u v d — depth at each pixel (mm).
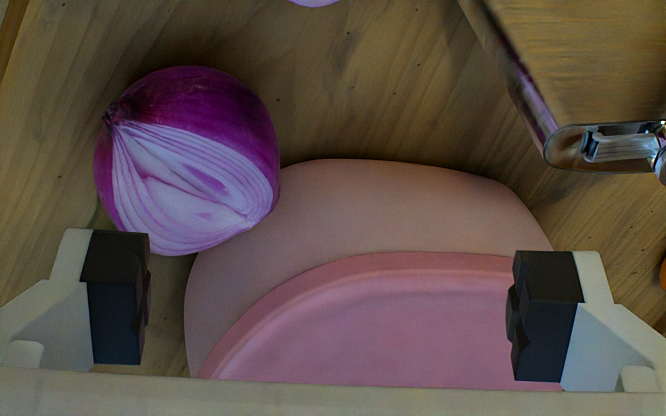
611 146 394
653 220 637
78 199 504
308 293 460
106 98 466
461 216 514
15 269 525
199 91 428
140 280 201
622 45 424
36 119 464
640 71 416
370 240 483
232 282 498
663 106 404
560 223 614
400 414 160
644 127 399
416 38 489
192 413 158
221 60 469
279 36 468
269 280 481
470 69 512
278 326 465
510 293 217
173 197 449
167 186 446
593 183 597
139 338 202
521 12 426
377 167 520
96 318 199
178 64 464
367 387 166
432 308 491
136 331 201
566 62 411
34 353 177
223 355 480
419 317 494
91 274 196
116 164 430
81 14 432
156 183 442
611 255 650
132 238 205
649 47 427
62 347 194
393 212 498
